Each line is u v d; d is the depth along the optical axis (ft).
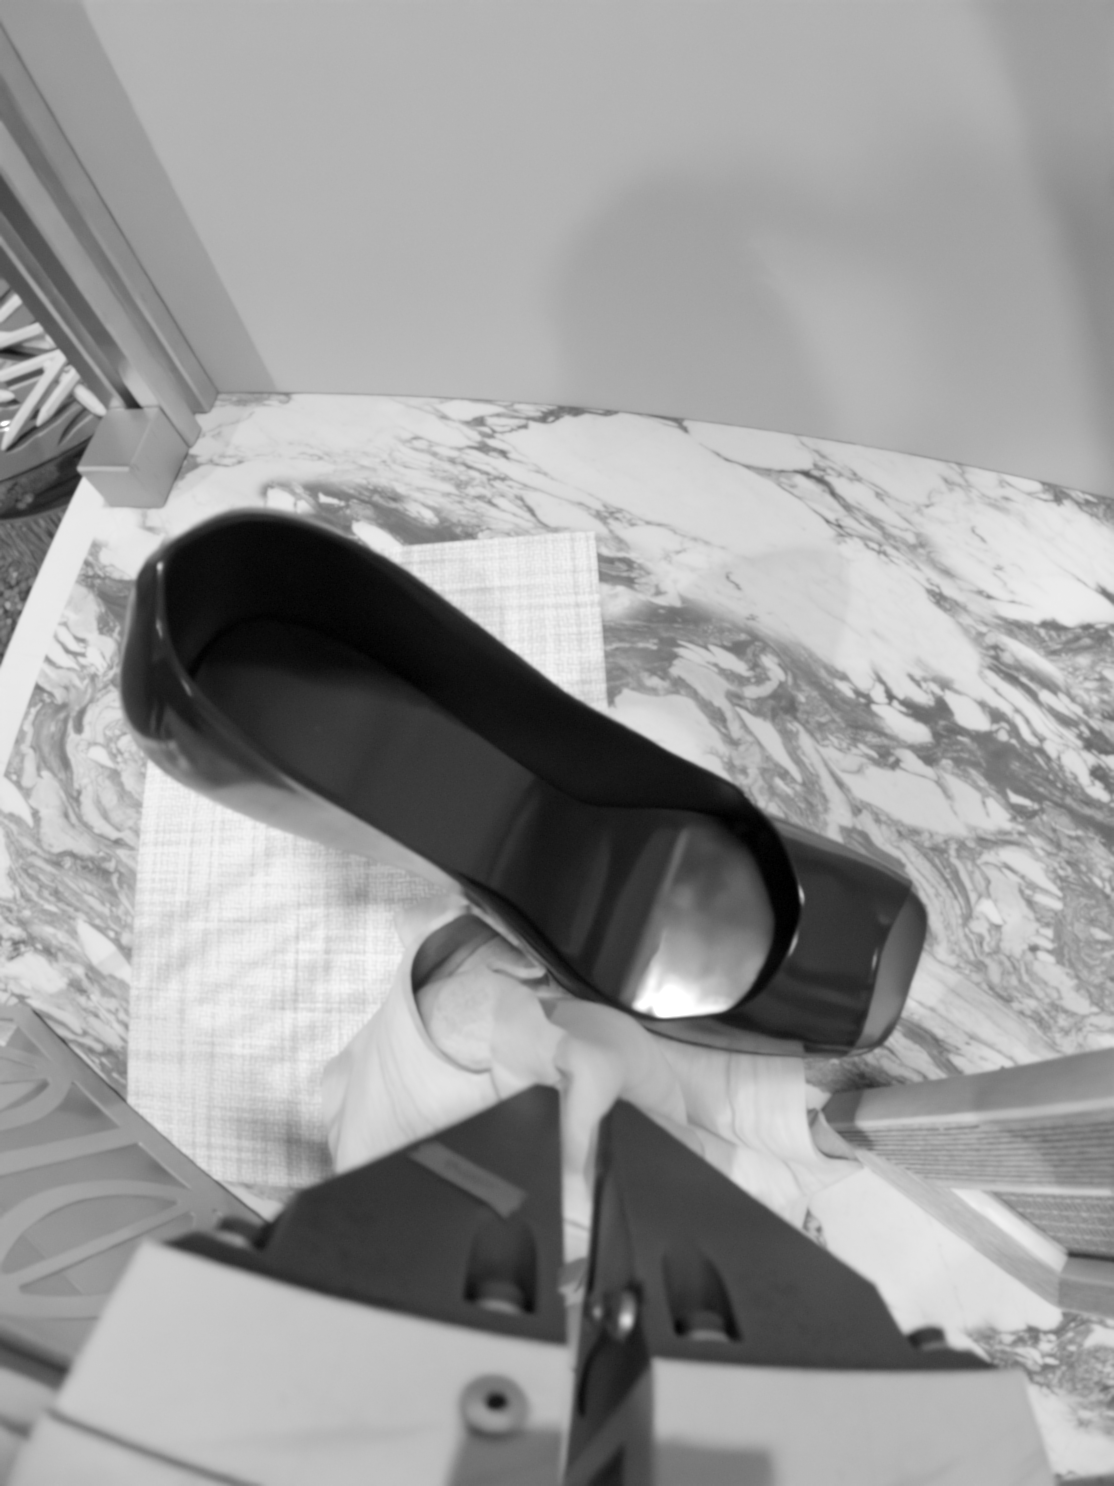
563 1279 0.796
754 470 1.158
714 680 1.059
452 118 0.752
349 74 0.705
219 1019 0.975
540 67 0.674
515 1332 0.214
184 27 0.644
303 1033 0.961
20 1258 0.838
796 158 0.720
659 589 1.109
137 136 0.795
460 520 1.178
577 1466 0.237
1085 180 0.621
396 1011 0.630
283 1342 0.190
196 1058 0.961
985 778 0.977
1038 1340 0.735
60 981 1.015
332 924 1.002
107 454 1.159
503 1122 0.365
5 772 1.129
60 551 1.266
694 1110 0.764
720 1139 0.822
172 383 1.225
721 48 0.614
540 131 0.755
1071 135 0.579
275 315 1.116
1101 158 0.589
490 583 1.133
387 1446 0.166
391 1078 0.612
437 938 0.746
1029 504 1.098
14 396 2.187
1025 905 0.919
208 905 1.025
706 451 1.177
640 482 1.169
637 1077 0.532
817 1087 0.883
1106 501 1.088
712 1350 0.216
